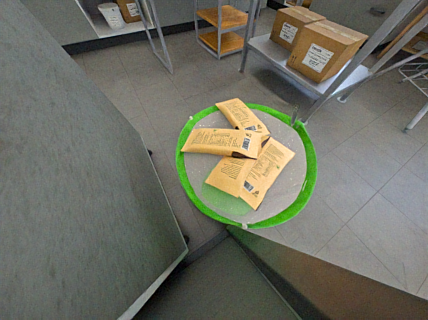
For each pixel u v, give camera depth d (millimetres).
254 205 241
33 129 157
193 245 588
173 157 797
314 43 717
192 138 301
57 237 125
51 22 1076
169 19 1434
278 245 125
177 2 1366
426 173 795
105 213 196
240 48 1391
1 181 109
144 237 258
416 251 602
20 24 234
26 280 95
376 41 515
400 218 668
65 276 116
